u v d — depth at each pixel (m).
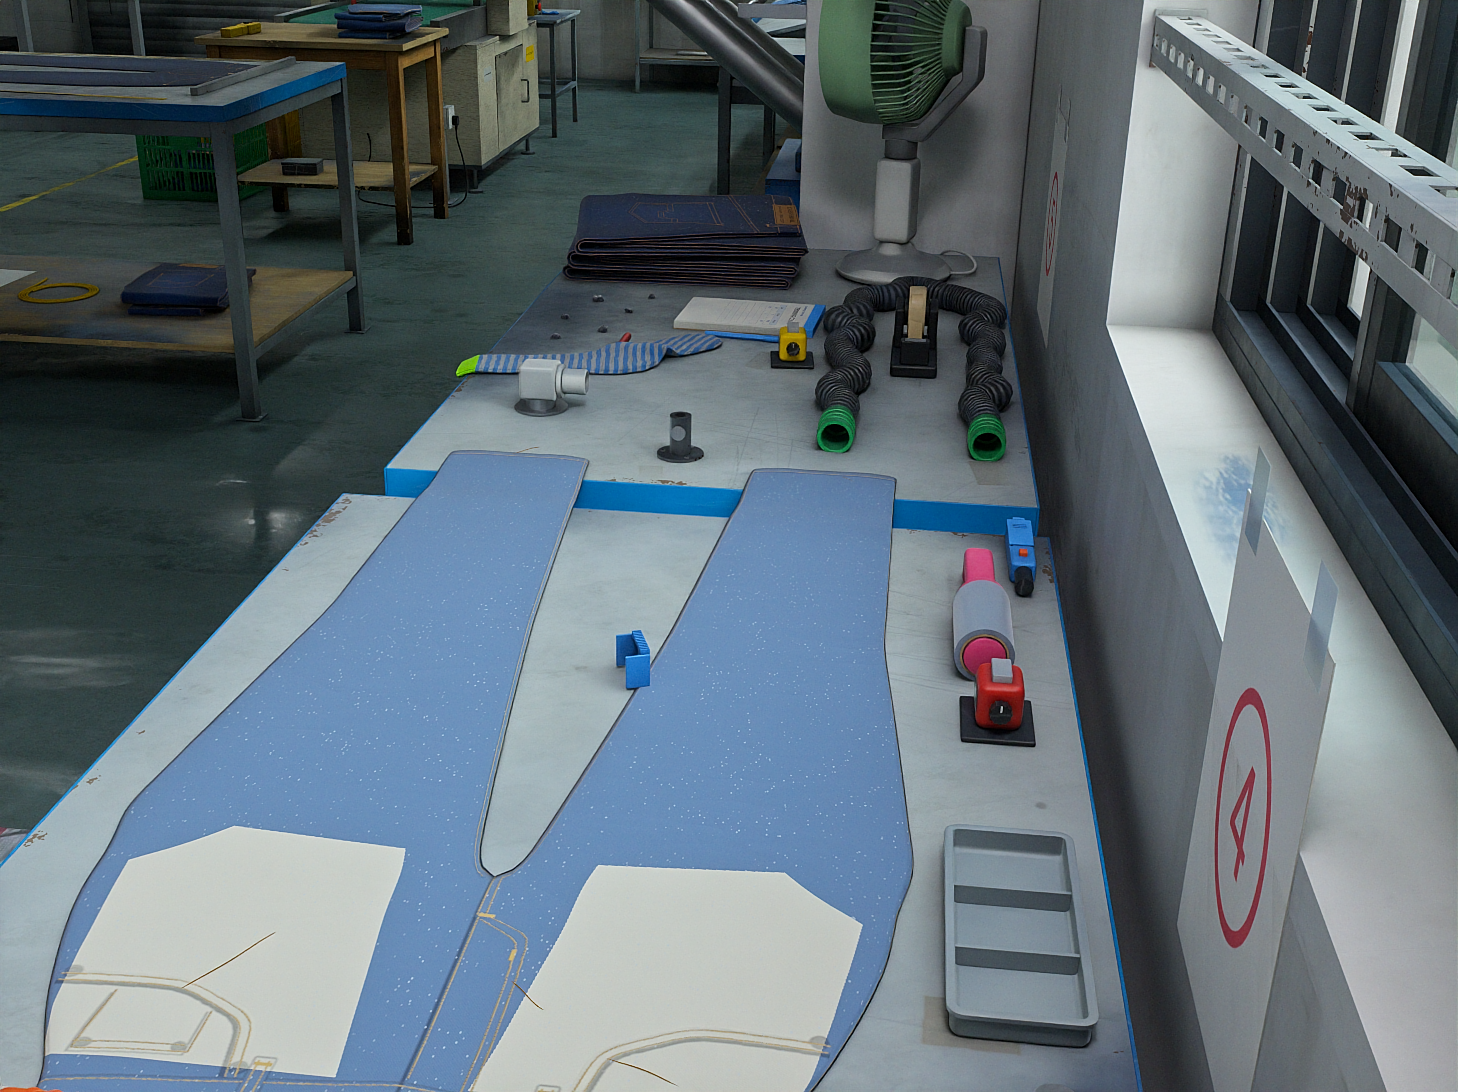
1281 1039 0.742
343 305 5.313
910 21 2.517
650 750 1.254
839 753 1.255
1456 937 0.676
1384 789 0.784
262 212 6.623
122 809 1.171
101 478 3.837
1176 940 1.007
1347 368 1.333
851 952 1.028
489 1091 0.902
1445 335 0.616
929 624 1.478
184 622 3.139
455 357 4.797
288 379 4.571
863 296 2.416
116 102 3.937
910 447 1.918
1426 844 0.740
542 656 1.405
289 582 1.535
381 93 6.905
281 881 1.085
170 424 4.201
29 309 4.465
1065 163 2.076
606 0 10.442
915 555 1.623
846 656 1.407
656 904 1.069
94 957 1.008
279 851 1.117
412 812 1.165
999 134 2.801
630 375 2.159
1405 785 0.787
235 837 1.132
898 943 1.044
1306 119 0.868
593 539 1.645
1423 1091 0.591
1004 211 2.854
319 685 1.339
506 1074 0.916
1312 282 1.475
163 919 1.044
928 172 2.842
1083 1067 0.940
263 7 10.644
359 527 1.662
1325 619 0.709
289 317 4.450
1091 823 1.178
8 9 10.929
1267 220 1.493
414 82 6.870
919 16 2.494
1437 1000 0.638
